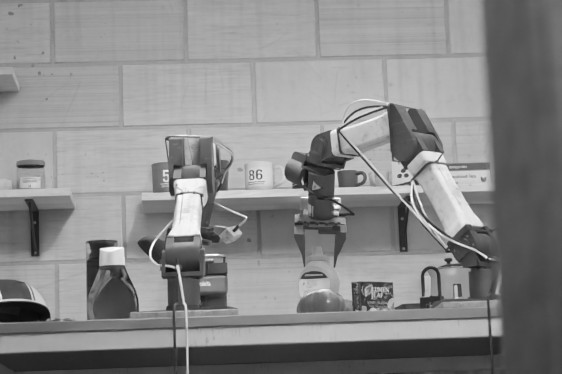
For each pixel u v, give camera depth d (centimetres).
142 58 508.0
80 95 505.0
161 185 481.8
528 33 69.8
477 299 322.6
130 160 502.6
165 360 397.5
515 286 73.9
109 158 502.3
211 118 506.2
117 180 501.3
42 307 462.9
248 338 313.2
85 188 500.3
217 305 462.8
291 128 507.2
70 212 498.9
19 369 409.2
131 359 389.9
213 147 367.8
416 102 510.9
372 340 314.9
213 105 506.9
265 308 497.6
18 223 497.4
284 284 499.2
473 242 326.4
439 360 422.7
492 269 325.2
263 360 410.8
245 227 501.3
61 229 497.9
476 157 509.2
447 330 315.3
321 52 511.6
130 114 504.9
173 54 508.8
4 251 495.8
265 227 501.7
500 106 76.1
